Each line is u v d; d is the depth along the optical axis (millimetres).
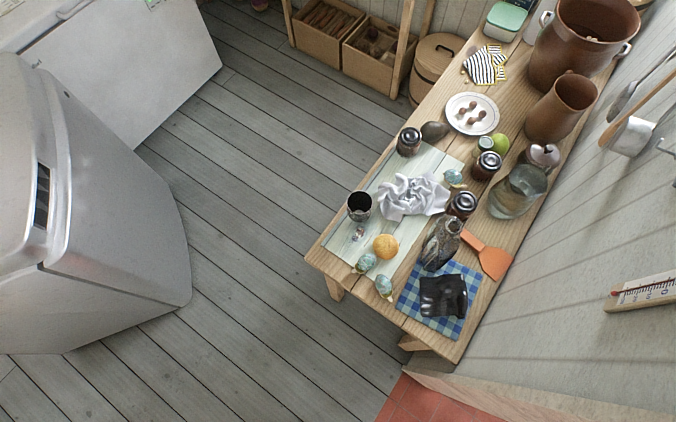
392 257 992
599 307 475
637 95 854
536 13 1234
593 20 1138
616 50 1022
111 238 1172
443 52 1894
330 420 1551
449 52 1893
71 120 1172
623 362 374
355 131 2134
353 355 1651
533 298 704
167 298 1535
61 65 1505
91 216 1095
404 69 2182
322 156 2071
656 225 465
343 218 1057
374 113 2183
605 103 1095
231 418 1562
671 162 524
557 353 503
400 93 2239
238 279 1800
